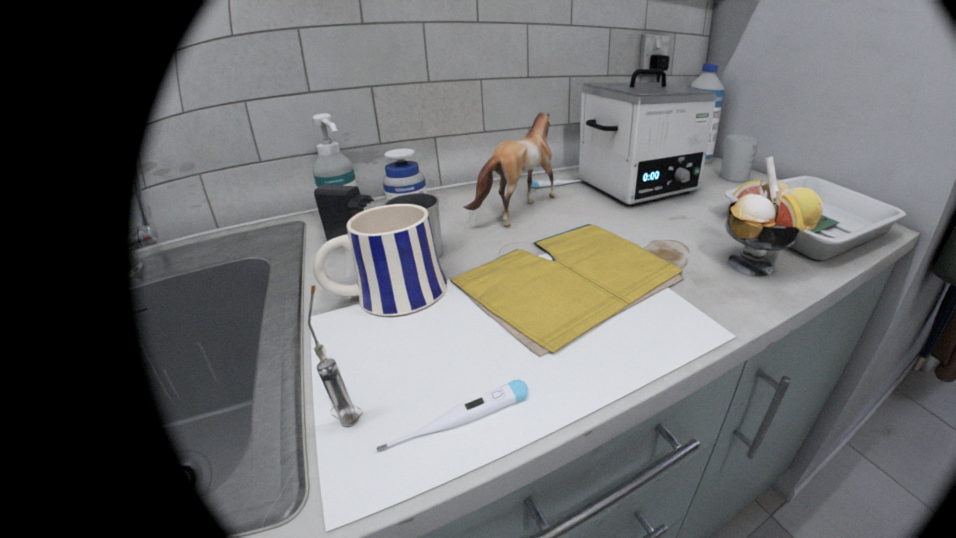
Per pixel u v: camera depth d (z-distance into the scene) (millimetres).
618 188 712
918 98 615
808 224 465
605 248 556
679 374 360
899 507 1023
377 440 286
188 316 495
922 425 1293
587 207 709
